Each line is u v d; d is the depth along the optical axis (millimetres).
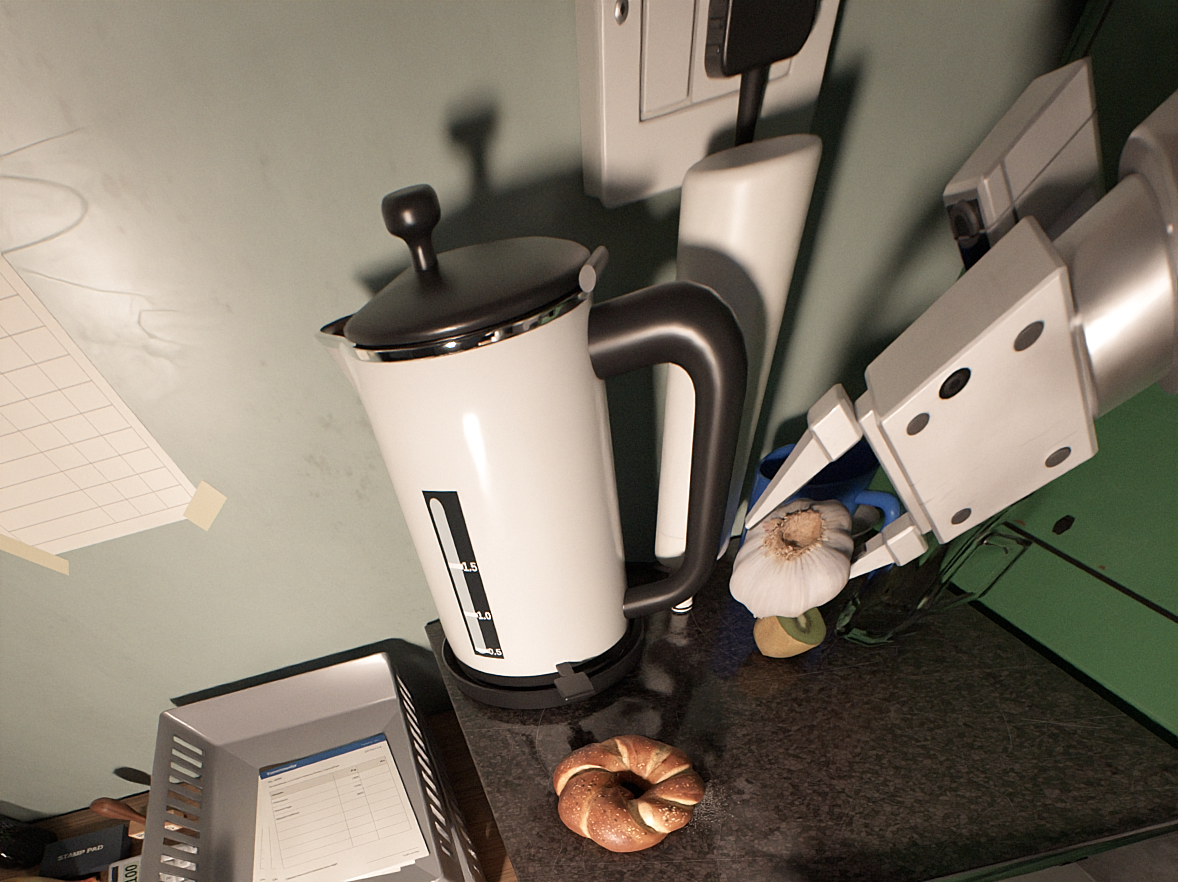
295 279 231
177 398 261
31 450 267
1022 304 120
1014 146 128
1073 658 307
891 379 148
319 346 254
